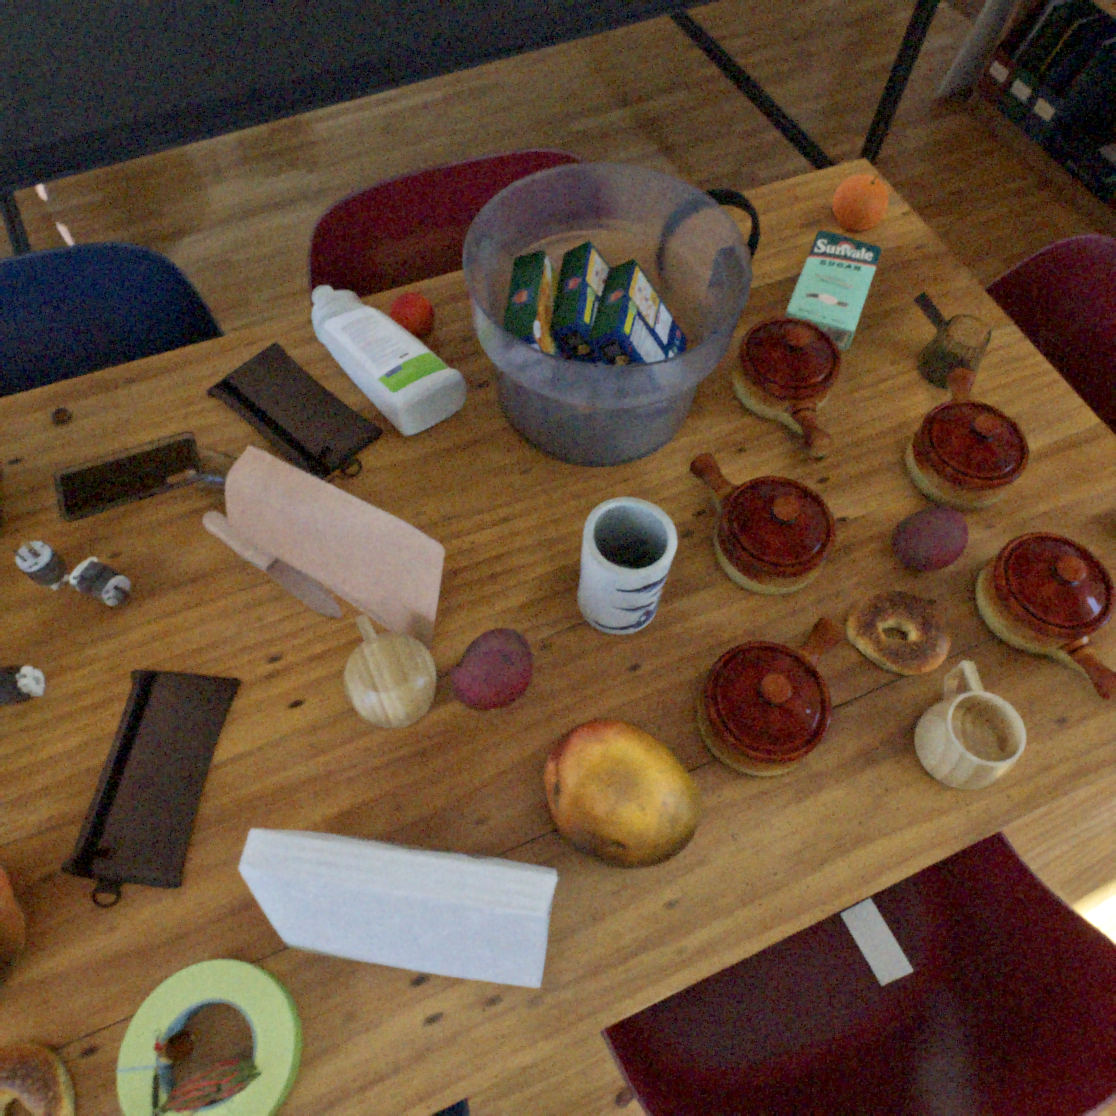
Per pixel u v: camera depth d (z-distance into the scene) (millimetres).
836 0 2913
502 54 1384
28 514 987
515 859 823
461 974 763
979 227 2394
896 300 1194
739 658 855
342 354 1056
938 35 2834
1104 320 1270
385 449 1046
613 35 2775
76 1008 752
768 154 2515
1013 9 2373
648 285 1015
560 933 793
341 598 949
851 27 2840
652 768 758
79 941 777
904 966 1046
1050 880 1563
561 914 801
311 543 880
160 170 2398
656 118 2578
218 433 1050
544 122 2552
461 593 956
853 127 2588
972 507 1007
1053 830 1606
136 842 808
